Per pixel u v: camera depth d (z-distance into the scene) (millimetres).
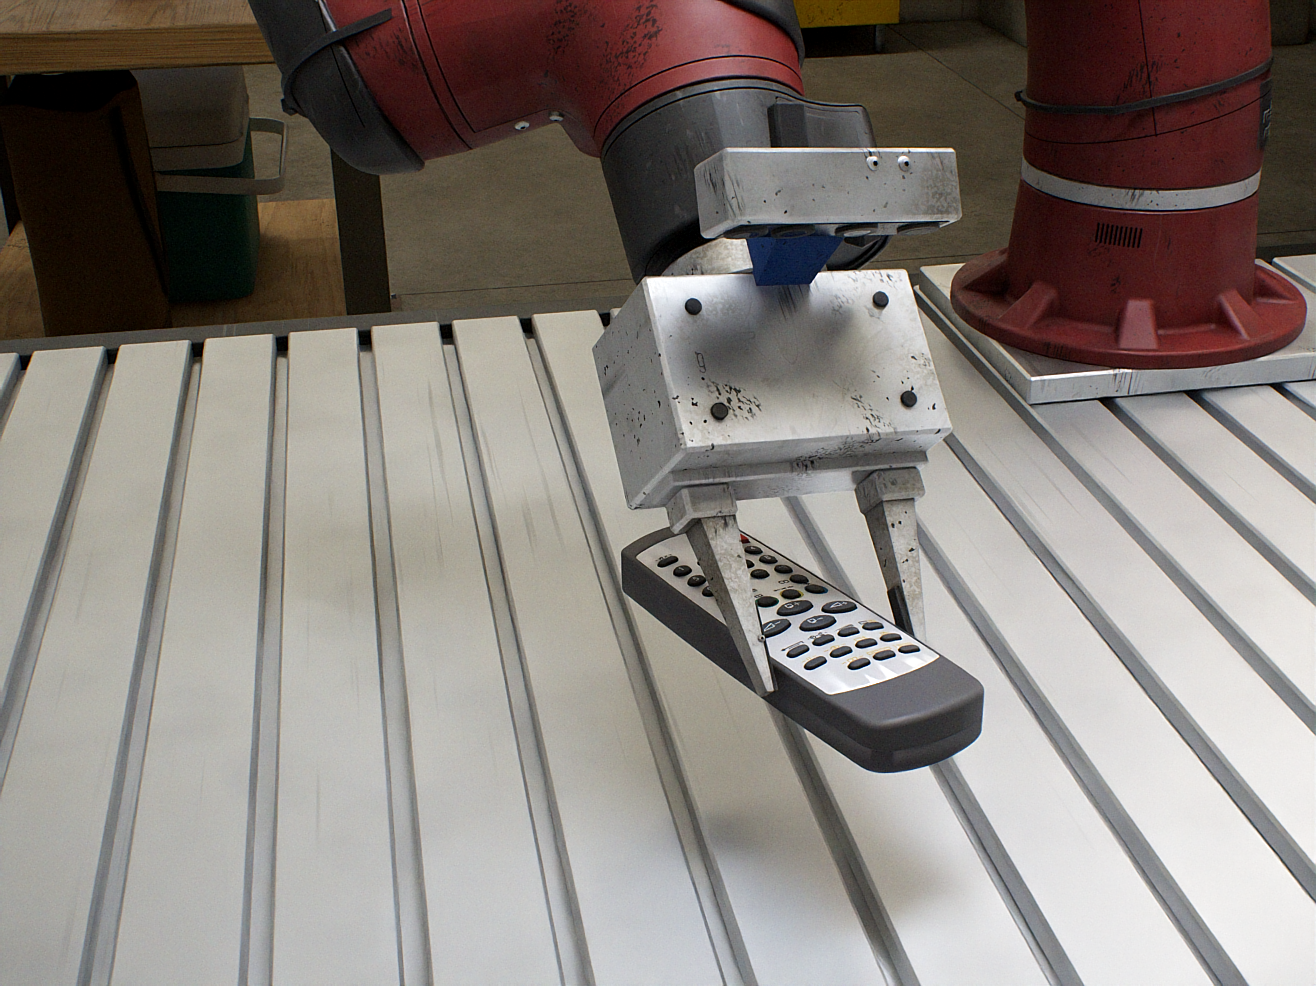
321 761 673
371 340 1109
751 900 596
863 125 665
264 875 630
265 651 770
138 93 2283
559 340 1074
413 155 704
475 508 894
